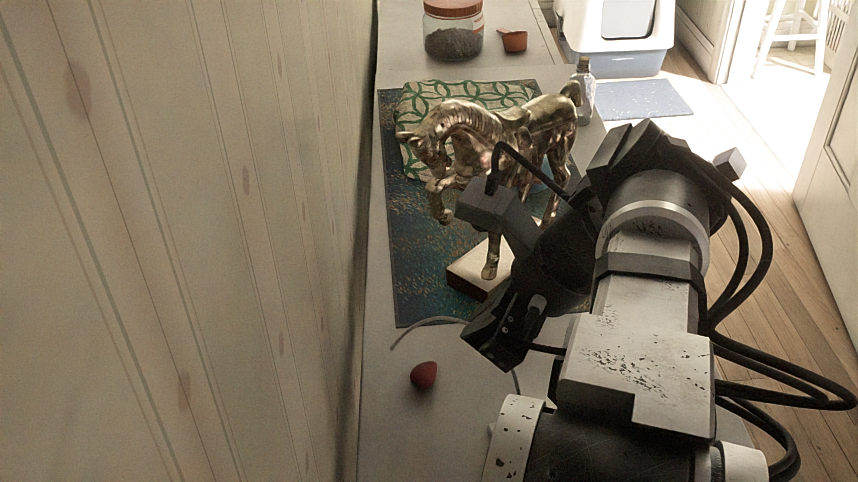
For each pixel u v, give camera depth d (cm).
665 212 37.4
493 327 60.3
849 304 184.0
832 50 301.1
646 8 284.7
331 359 63.3
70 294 17.1
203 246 27.7
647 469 24.5
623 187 41.9
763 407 167.6
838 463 155.5
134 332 20.7
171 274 24.0
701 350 28.7
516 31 137.5
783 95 287.3
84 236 17.9
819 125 212.3
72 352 17.0
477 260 81.6
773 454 157.6
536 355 73.7
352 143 94.3
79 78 18.0
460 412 68.3
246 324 33.7
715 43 291.4
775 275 203.5
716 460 24.9
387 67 133.5
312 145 57.9
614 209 39.8
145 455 21.1
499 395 69.8
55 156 16.7
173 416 23.5
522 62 133.5
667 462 24.7
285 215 44.8
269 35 42.5
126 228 20.5
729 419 66.8
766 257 38.2
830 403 39.3
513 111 73.7
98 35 19.2
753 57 290.3
